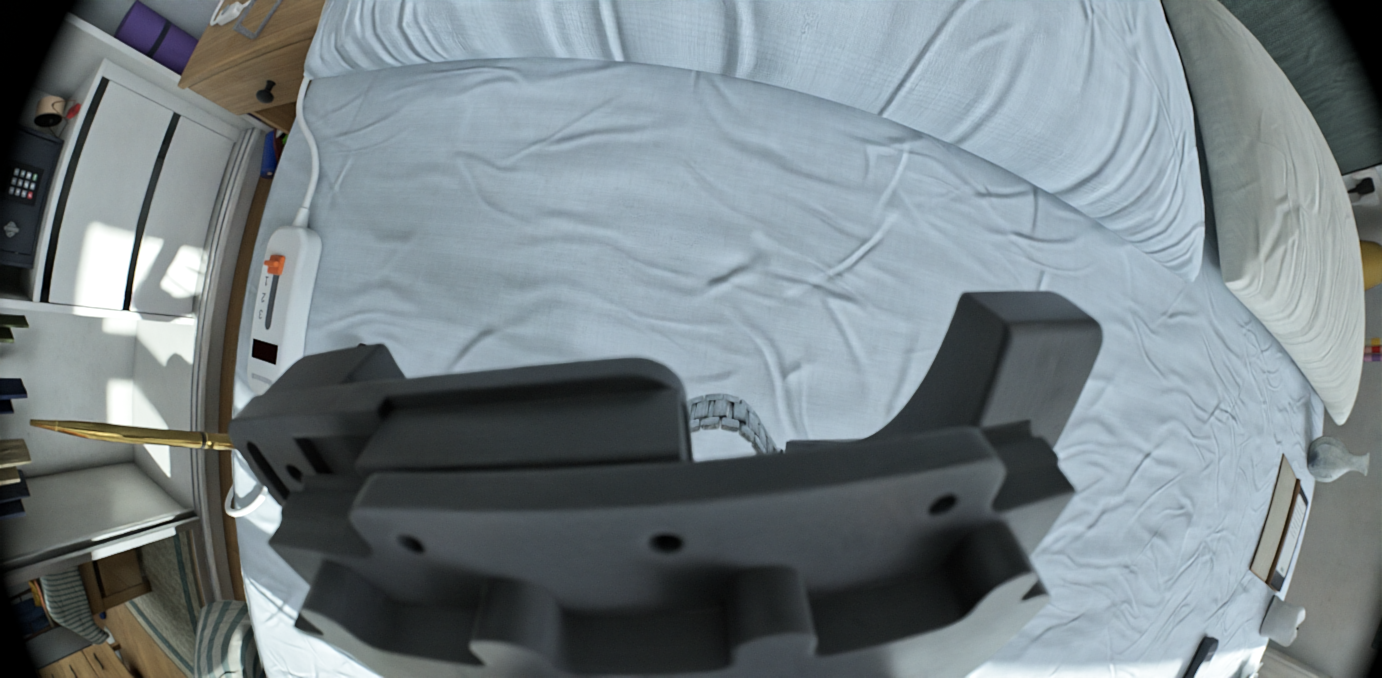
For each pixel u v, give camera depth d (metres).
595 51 0.194
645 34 0.176
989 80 0.151
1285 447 0.245
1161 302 0.237
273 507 0.233
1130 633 0.240
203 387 0.703
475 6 0.156
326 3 0.255
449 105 0.232
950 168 0.236
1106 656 0.239
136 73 0.271
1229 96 0.165
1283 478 0.242
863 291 0.236
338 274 0.233
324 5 0.254
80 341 0.440
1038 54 0.134
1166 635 0.241
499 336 0.235
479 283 0.234
